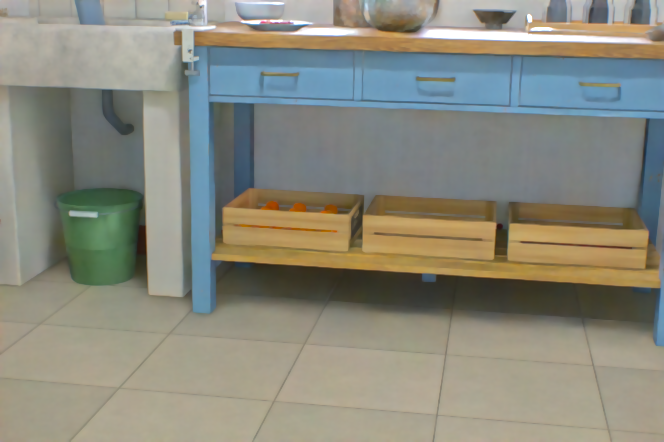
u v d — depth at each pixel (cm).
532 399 249.1
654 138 322.5
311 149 351.4
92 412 237.6
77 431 227.7
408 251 304.6
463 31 303.8
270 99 288.6
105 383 254.4
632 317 310.7
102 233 326.7
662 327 285.0
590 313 313.7
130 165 363.9
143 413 237.5
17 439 223.3
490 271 291.0
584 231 294.2
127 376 259.0
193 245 302.7
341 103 285.5
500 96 277.7
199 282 305.3
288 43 279.4
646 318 310.0
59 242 358.7
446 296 328.0
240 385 254.5
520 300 325.2
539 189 341.5
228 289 331.4
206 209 299.3
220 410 239.8
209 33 282.4
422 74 279.8
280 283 338.8
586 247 295.3
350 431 230.0
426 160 345.6
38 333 288.5
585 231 294.2
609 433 231.2
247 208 337.3
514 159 340.5
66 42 302.8
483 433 230.1
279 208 332.4
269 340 286.0
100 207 323.0
